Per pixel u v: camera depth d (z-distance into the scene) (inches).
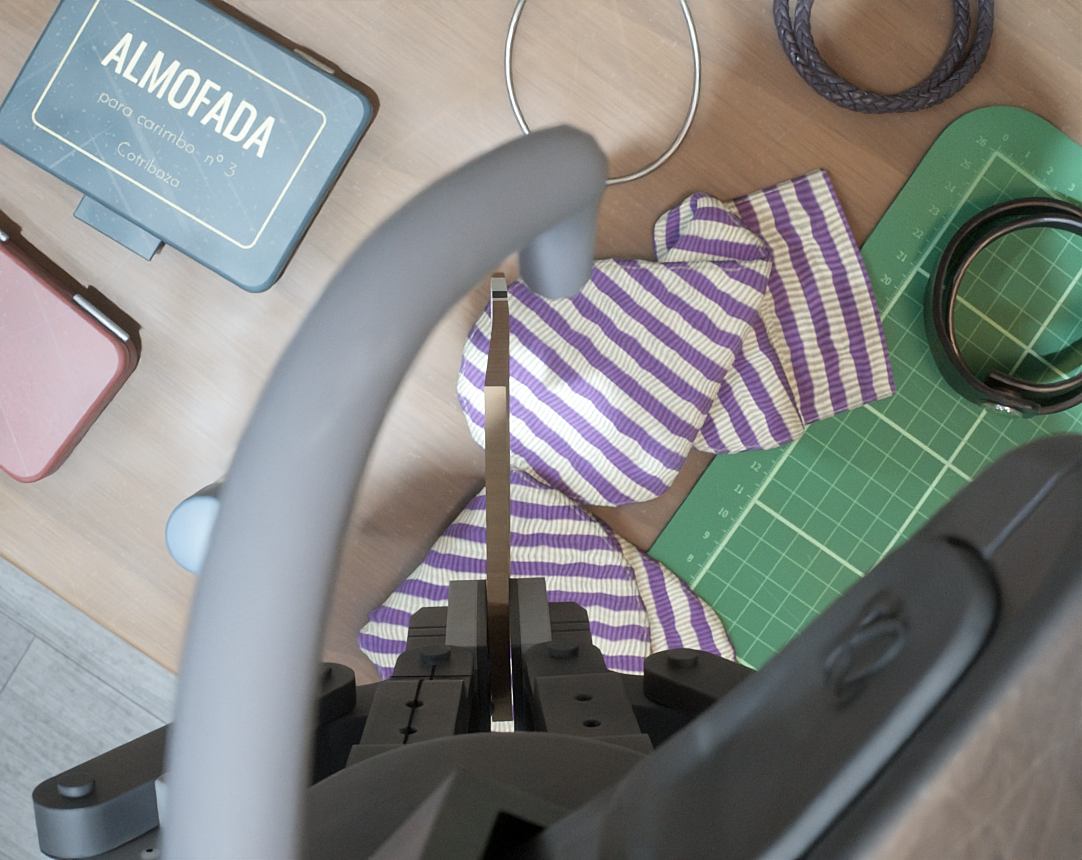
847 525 23.15
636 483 22.46
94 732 55.68
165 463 23.10
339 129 21.98
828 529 23.15
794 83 22.64
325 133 21.98
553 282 5.14
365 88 22.60
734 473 23.06
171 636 23.35
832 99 22.48
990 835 3.48
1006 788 3.49
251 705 2.74
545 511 22.40
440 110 22.64
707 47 22.58
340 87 21.92
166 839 2.74
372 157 22.70
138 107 21.92
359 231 22.80
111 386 22.17
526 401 22.82
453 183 3.67
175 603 23.31
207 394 23.01
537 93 22.63
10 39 22.48
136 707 55.60
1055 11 22.55
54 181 22.69
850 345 22.73
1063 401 22.25
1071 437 4.08
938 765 3.47
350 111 21.95
